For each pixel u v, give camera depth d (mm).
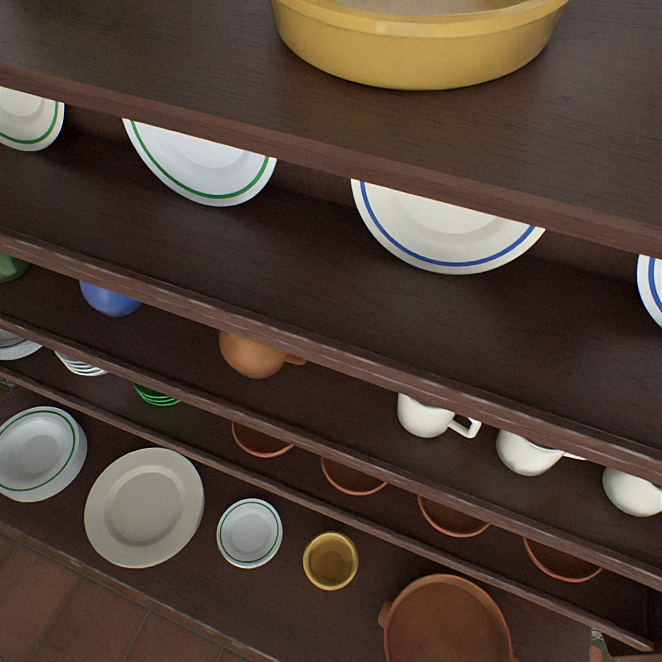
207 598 1229
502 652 1140
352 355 512
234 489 1368
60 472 1317
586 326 547
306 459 1055
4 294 920
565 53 306
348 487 1015
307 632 1186
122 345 857
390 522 985
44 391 1135
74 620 1975
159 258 612
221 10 342
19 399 1525
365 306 568
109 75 304
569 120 272
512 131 268
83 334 871
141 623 1964
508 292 573
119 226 642
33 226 645
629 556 665
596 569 898
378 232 590
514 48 274
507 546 957
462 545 960
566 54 305
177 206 658
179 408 1123
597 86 288
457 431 732
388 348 538
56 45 324
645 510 664
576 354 529
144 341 860
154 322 880
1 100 705
